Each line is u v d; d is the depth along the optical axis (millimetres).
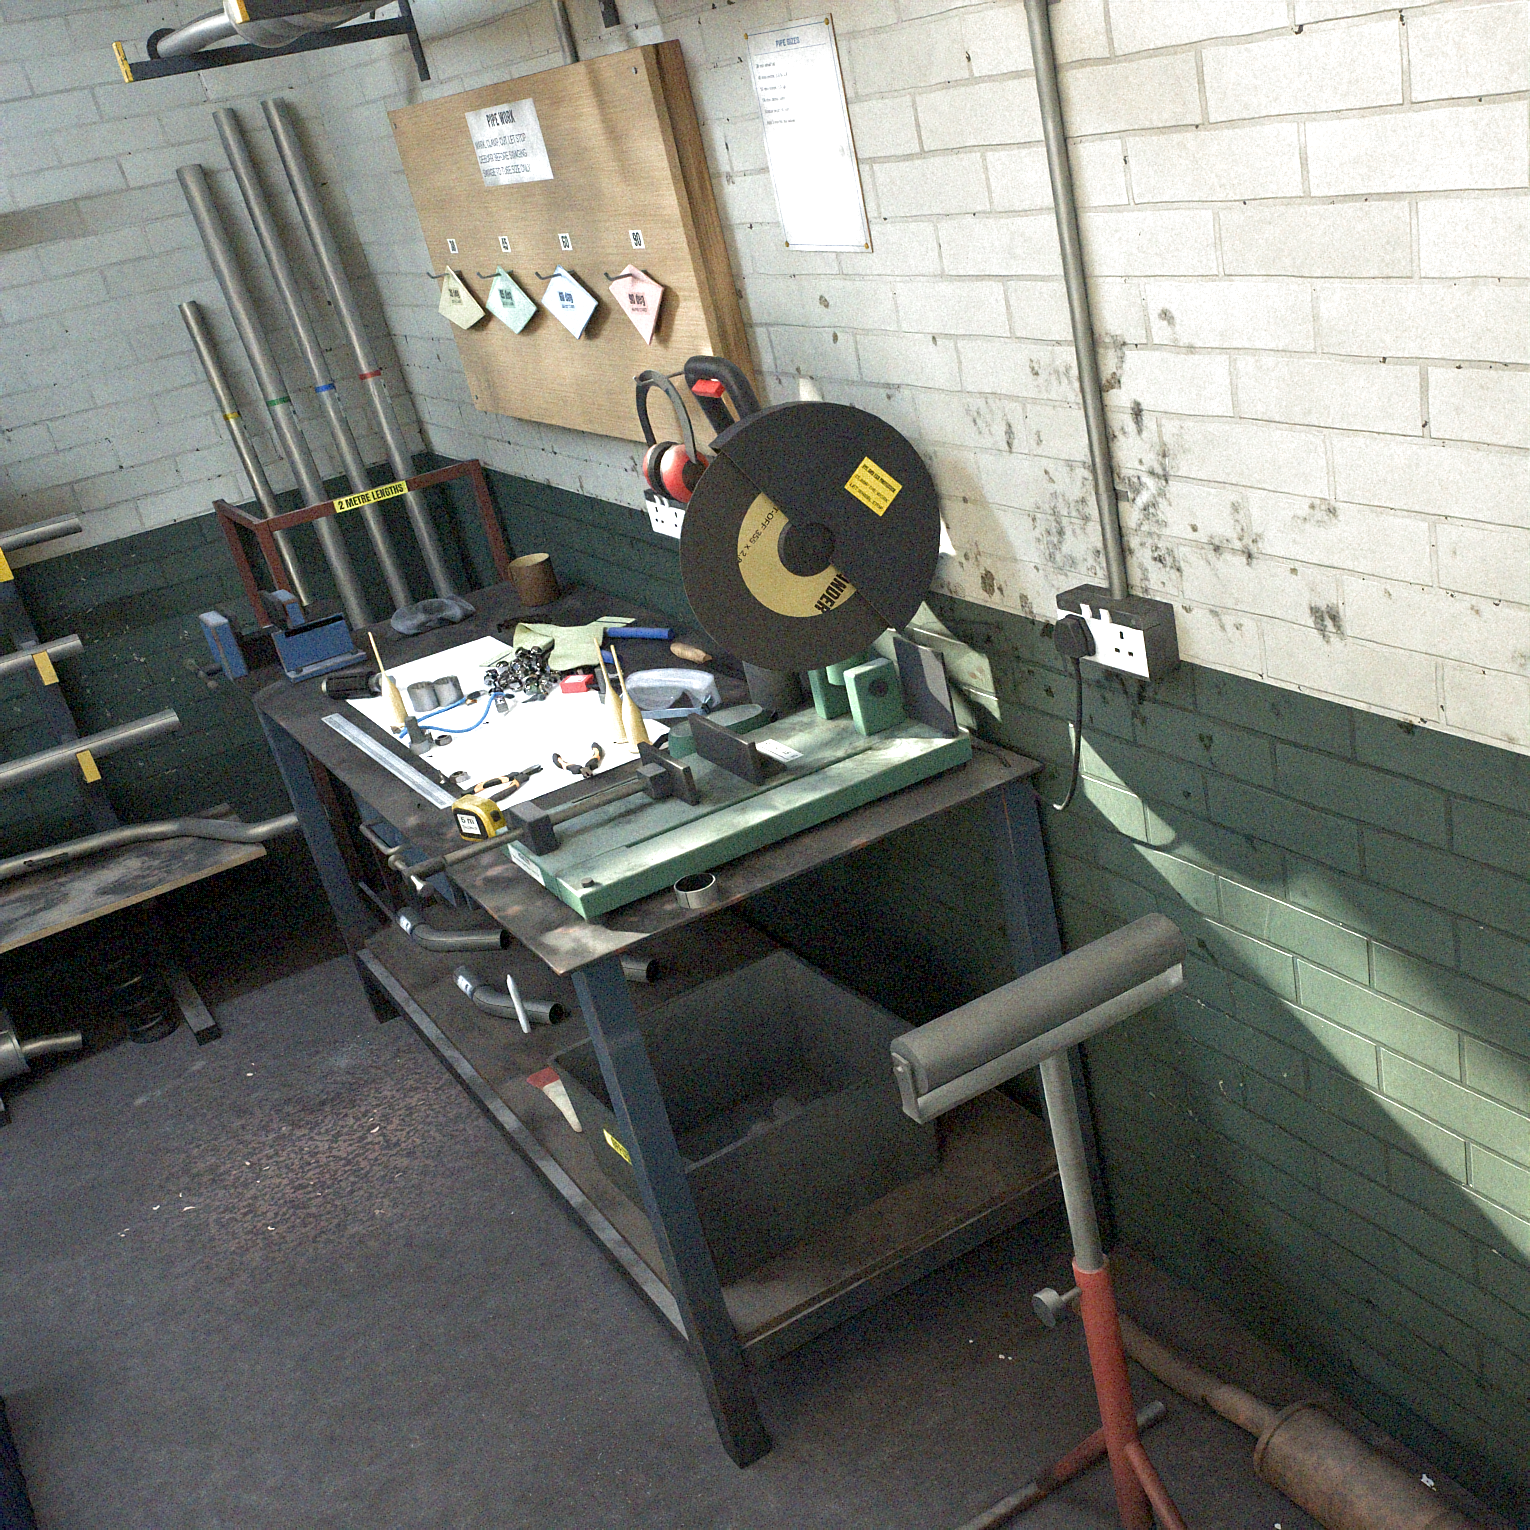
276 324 3763
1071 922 2295
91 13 3423
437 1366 2578
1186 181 1572
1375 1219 1967
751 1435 2263
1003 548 2076
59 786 3800
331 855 3455
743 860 2077
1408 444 1471
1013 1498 2114
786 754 2245
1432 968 1712
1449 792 1594
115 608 3757
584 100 2418
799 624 2106
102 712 3803
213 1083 3516
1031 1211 2425
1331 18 1366
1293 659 1707
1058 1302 1735
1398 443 1480
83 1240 3073
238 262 3689
